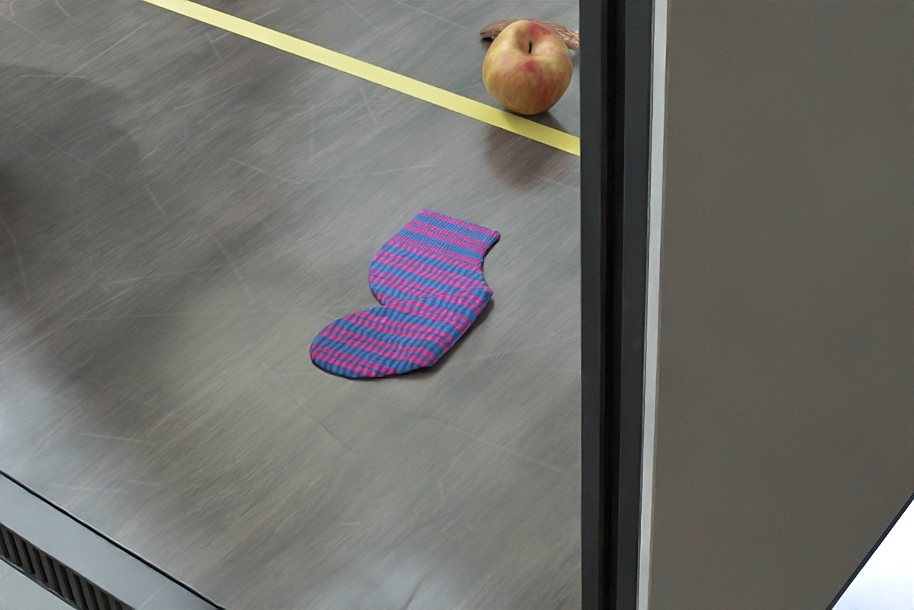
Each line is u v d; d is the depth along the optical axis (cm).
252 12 154.5
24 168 135.5
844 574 94.7
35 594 187.3
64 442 108.9
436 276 120.2
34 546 102.2
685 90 56.1
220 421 109.8
